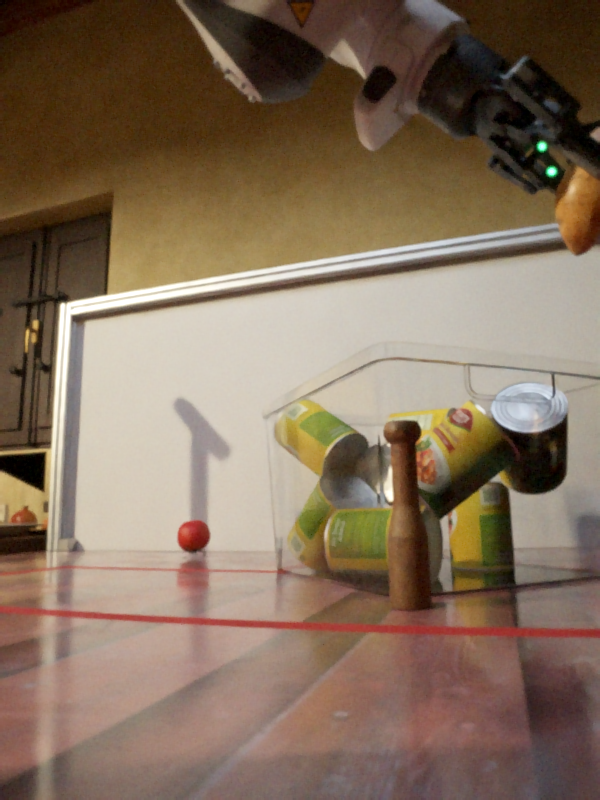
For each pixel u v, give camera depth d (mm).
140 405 1286
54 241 2256
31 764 159
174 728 189
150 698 222
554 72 1654
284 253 1825
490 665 258
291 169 1873
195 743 176
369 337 1141
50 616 412
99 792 143
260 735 182
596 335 1005
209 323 1265
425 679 240
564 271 1042
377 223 1744
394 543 428
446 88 470
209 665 272
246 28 418
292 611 424
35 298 2210
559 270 1045
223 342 1245
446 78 467
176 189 2005
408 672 252
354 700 216
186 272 1928
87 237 2206
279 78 444
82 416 1333
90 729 188
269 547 1131
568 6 1676
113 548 1244
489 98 460
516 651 282
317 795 141
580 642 294
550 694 213
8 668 266
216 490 1189
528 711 196
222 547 1163
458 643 305
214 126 2004
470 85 459
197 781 150
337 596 497
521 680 233
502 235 1060
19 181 2263
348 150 1820
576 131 431
